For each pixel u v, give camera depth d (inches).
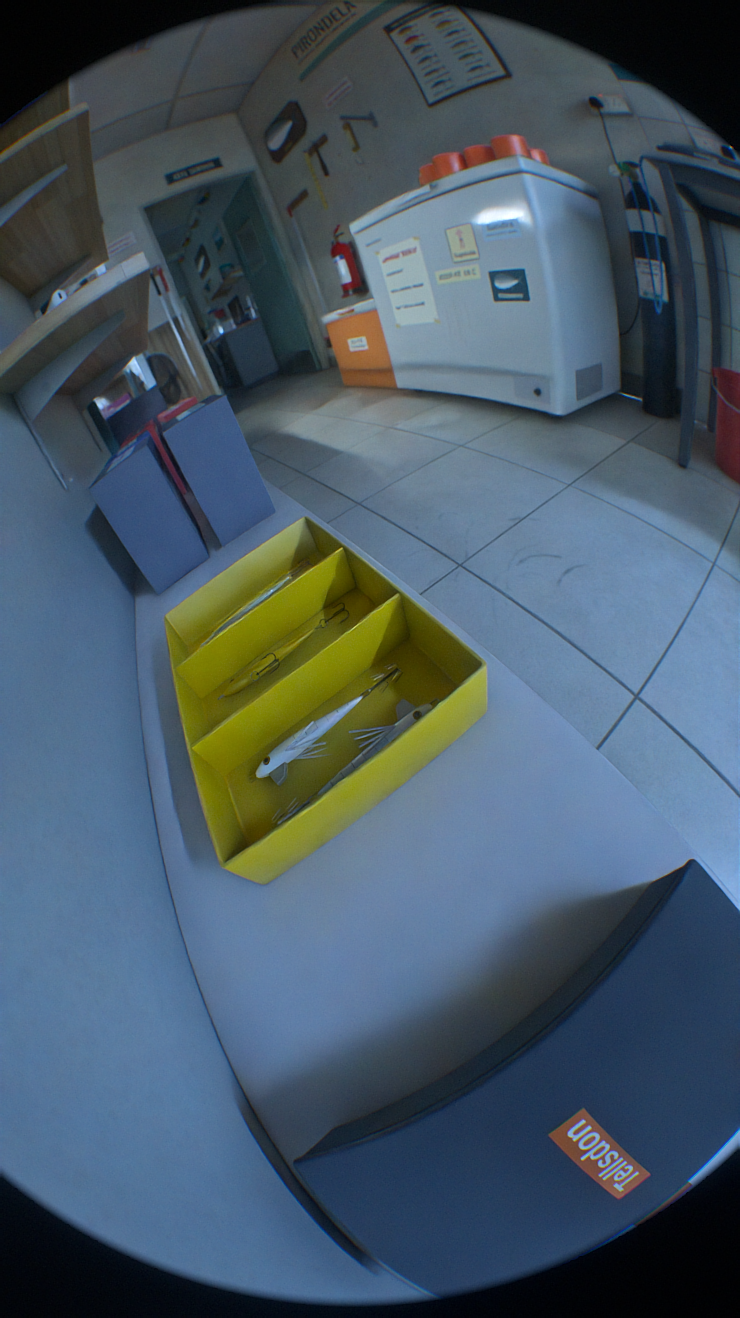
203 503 17.39
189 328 85.89
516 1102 2.54
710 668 15.40
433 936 6.10
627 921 4.46
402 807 8.05
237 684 11.34
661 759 14.16
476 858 6.83
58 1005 2.88
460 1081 3.40
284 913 7.19
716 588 18.04
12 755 5.35
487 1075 3.05
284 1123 3.89
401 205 30.18
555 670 19.53
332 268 78.61
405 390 64.67
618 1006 2.94
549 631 21.25
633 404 39.01
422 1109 3.04
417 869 7.08
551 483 30.90
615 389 39.05
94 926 4.96
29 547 9.47
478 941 5.76
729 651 15.27
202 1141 2.61
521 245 24.12
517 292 29.49
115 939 5.25
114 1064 2.86
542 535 26.75
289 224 74.77
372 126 30.32
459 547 28.76
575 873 5.88
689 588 19.03
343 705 9.73
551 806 6.91
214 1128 3.09
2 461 8.72
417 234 32.98
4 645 6.51
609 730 16.31
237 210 78.85
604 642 19.38
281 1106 4.20
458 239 29.38
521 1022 4.31
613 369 36.69
